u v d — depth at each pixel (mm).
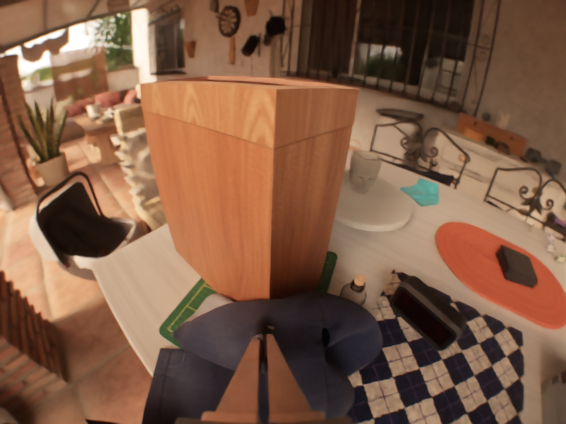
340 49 2110
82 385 650
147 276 382
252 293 271
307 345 194
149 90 247
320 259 333
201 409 209
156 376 239
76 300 1006
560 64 838
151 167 1011
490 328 307
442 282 413
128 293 344
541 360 231
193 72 3453
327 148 212
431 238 535
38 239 885
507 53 1094
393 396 237
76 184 1139
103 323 942
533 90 1076
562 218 1210
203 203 258
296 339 195
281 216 196
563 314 288
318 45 2227
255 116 150
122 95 4583
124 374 761
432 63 1661
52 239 1026
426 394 232
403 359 282
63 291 1027
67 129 3382
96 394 642
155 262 413
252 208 196
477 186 1259
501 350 267
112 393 672
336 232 535
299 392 109
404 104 1848
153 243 455
